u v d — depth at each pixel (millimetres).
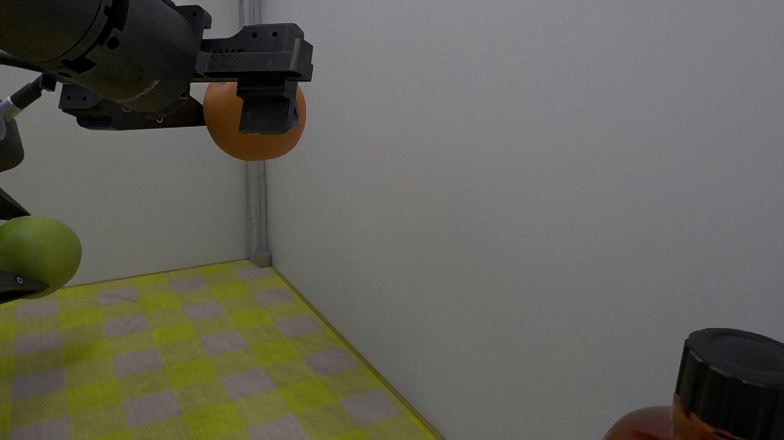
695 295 254
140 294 674
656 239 268
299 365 542
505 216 356
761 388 148
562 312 325
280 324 616
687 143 249
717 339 168
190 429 452
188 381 512
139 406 477
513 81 336
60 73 268
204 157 725
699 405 160
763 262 228
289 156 665
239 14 695
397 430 458
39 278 461
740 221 234
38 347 558
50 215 659
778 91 216
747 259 233
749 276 233
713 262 246
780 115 216
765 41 218
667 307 267
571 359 323
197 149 718
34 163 637
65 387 499
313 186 614
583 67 292
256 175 747
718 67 234
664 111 256
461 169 389
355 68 501
